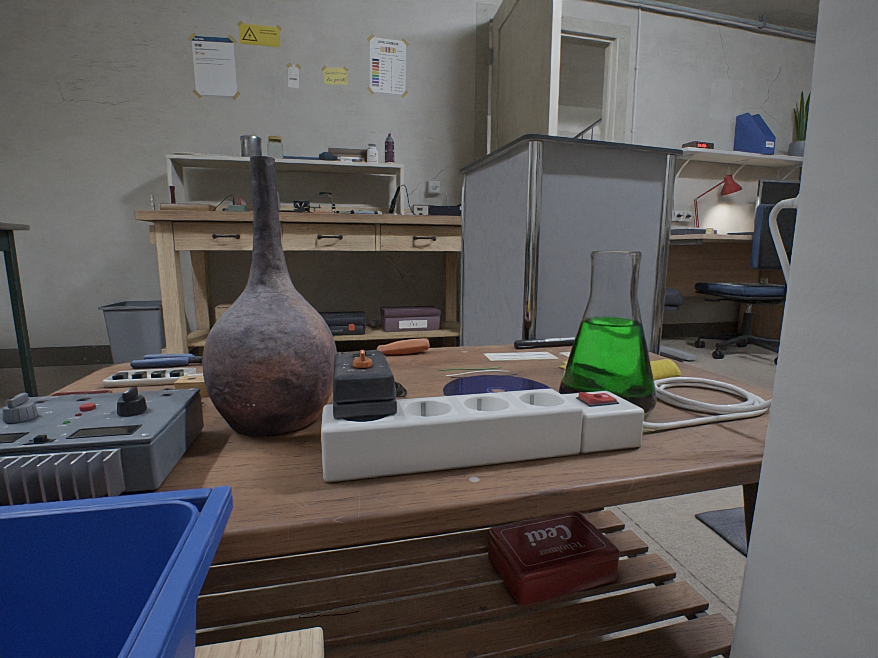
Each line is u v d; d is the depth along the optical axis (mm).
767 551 313
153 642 127
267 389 380
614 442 378
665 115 2953
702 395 532
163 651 129
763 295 2458
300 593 587
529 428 356
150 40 2203
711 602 768
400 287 2727
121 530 198
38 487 279
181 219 1827
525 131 2146
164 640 130
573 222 995
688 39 2900
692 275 3019
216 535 189
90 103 2187
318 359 407
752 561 326
